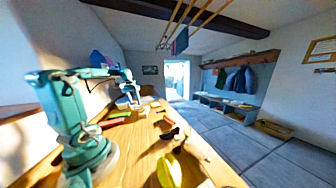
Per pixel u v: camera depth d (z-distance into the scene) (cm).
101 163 23.8
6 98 27.5
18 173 20.0
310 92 92.7
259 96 133.9
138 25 92.3
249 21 92.2
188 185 20.6
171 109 68.1
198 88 275.8
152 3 58.6
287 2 68.9
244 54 131.6
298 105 101.2
